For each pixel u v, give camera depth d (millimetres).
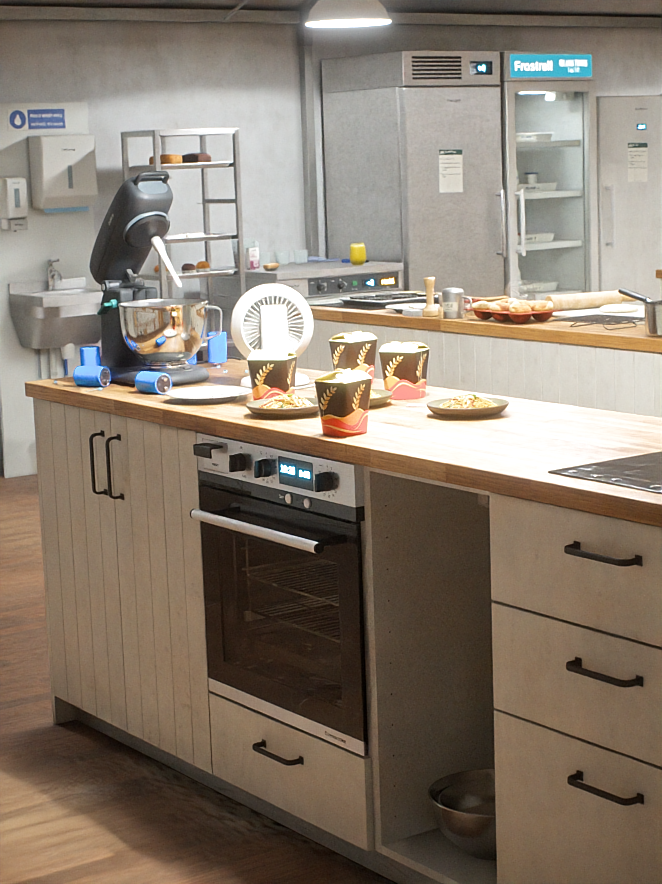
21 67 8466
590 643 2999
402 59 8760
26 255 8457
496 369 5720
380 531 3528
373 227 9117
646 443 3362
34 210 8455
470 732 3722
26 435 8561
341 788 3674
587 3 10252
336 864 3774
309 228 9454
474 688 3715
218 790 4220
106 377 4476
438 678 3656
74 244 8595
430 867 3496
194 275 8447
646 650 2891
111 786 4291
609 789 3004
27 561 6736
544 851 3163
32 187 8411
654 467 3092
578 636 3022
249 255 8708
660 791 2903
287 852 3848
